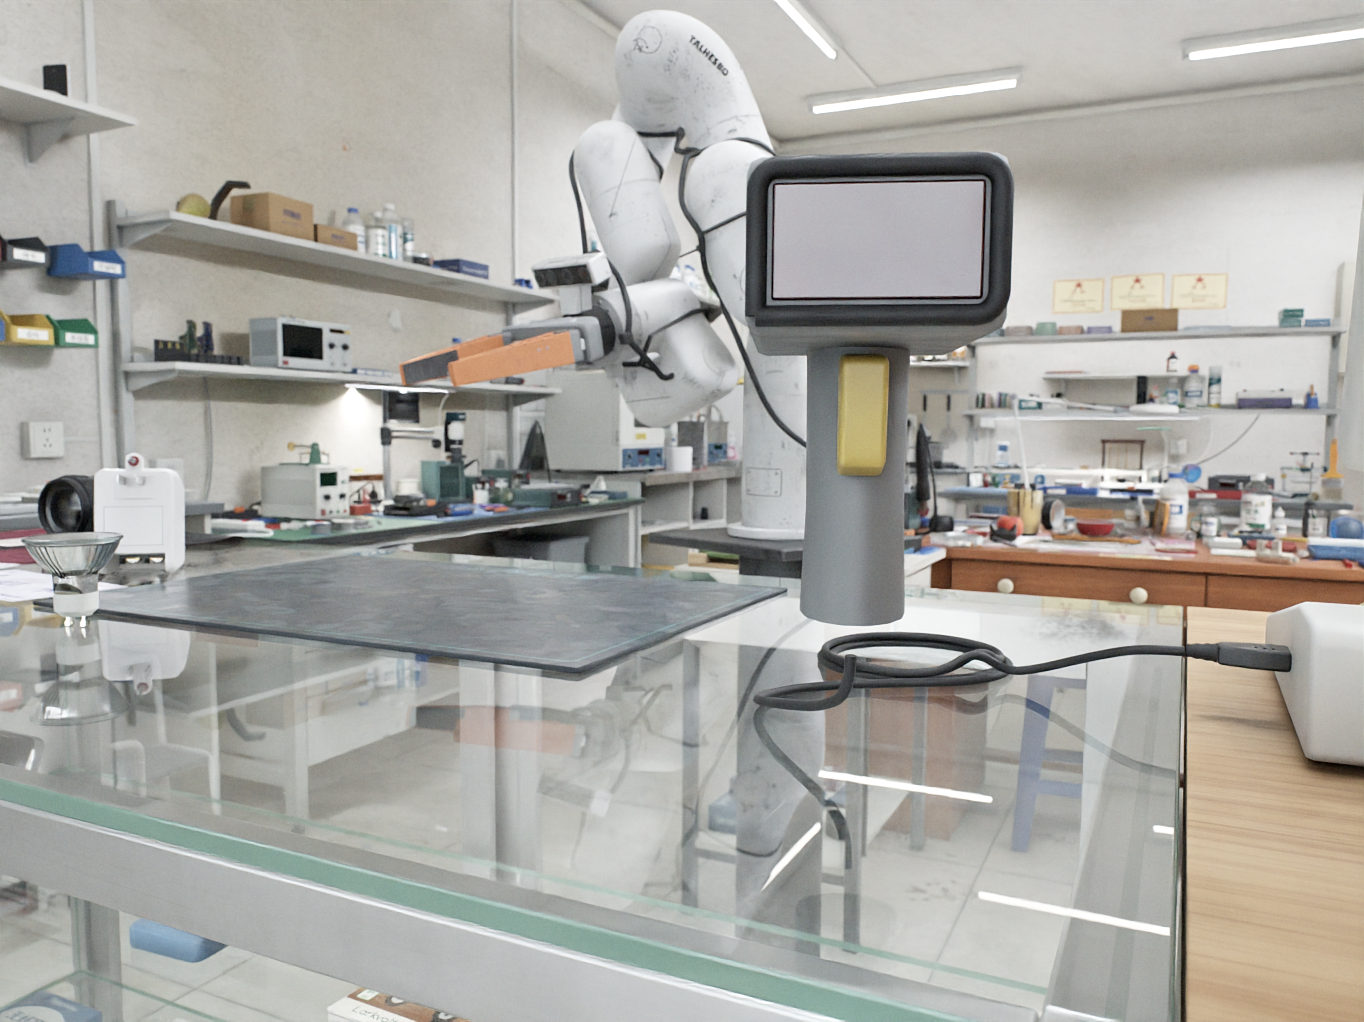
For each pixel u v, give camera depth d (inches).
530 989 9.66
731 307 41.96
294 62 129.61
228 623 22.81
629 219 44.05
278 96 127.60
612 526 170.08
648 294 43.20
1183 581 91.49
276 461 129.85
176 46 114.63
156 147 112.99
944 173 10.36
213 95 119.21
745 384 45.30
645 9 191.98
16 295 100.23
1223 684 18.33
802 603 13.62
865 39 206.06
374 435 145.31
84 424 107.00
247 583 28.72
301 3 130.19
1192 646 16.20
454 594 27.03
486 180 165.59
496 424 170.84
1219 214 235.01
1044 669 17.83
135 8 110.03
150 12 111.62
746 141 43.91
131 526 30.67
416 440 153.28
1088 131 245.58
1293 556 93.81
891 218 10.44
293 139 130.01
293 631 21.95
